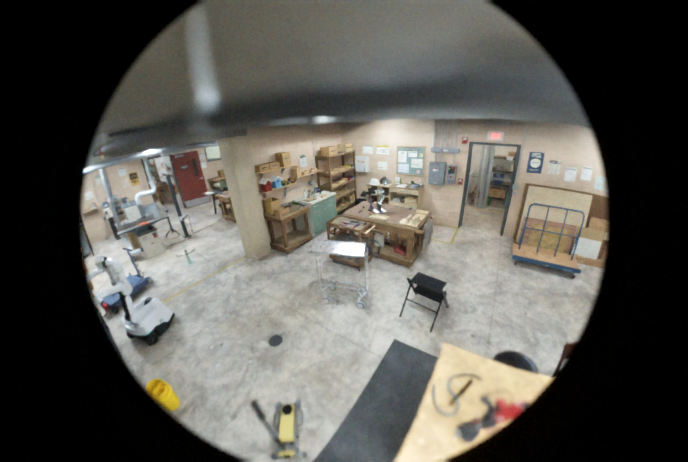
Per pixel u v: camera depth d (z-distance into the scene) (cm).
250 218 440.4
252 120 31.6
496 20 45.1
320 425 193.5
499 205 678.4
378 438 179.4
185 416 190.0
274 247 499.2
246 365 254.3
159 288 389.1
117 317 313.6
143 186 684.3
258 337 292.7
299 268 435.6
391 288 370.4
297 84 26.6
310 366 253.0
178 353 265.2
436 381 144.2
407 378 232.1
